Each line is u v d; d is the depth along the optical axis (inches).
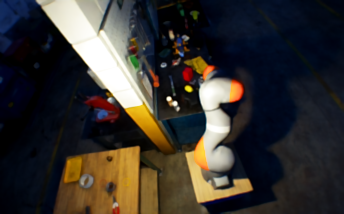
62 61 178.29
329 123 74.40
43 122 127.97
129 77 41.15
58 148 108.53
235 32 130.03
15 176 104.27
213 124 33.14
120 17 41.62
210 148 34.97
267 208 63.08
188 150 85.48
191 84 63.87
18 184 99.92
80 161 57.23
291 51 104.87
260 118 85.15
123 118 67.99
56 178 95.58
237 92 30.22
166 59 76.42
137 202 46.08
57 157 104.41
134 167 52.25
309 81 89.49
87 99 60.84
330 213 56.28
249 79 100.88
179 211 70.64
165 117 58.26
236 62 111.53
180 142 80.78
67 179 55.50
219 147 36.15
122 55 37.97
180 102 60.31
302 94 86.32
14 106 127.80
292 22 120.46
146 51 63.92
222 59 116.48
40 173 100.57
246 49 116.17
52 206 85.97
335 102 79.02
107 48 32.93
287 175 67.64
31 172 102.81
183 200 72.77
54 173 97.96
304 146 72.06
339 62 91.01
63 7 25.01
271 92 91.96
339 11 114.93
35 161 107.24
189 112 56.91
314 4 126.50
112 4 37.71
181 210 70.67
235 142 81.58
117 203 47.13
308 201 60.50
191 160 52.94
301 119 79.16
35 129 125.81
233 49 119.47
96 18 30.52
